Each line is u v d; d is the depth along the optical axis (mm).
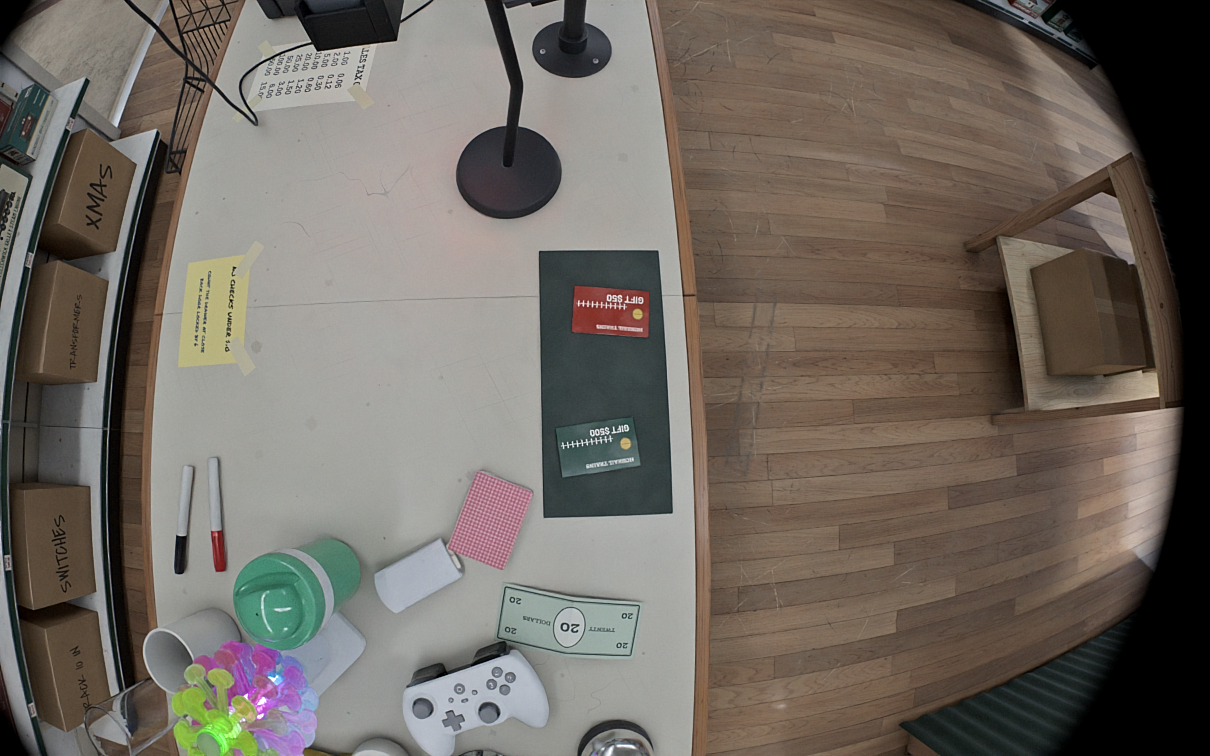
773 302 1470
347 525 480
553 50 557
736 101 1584
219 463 488
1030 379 1258
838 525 1368
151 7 1708
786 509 1376
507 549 460
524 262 522
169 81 1617
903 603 1326
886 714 1267
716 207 1517
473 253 523
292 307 514
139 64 1640
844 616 1324
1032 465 1390
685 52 1616
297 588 350
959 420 1416
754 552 1357
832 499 1380
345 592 417
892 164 1558
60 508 1108
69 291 1173
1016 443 1403
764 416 1417
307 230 528
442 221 529
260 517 480
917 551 1352
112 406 1361
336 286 518
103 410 1289
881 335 1458
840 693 1284
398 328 511
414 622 466
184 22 1675
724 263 1489
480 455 491
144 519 476
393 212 531
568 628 452
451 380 503
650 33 573
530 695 415
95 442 1273
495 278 519
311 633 347
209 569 470
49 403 1290
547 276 516
